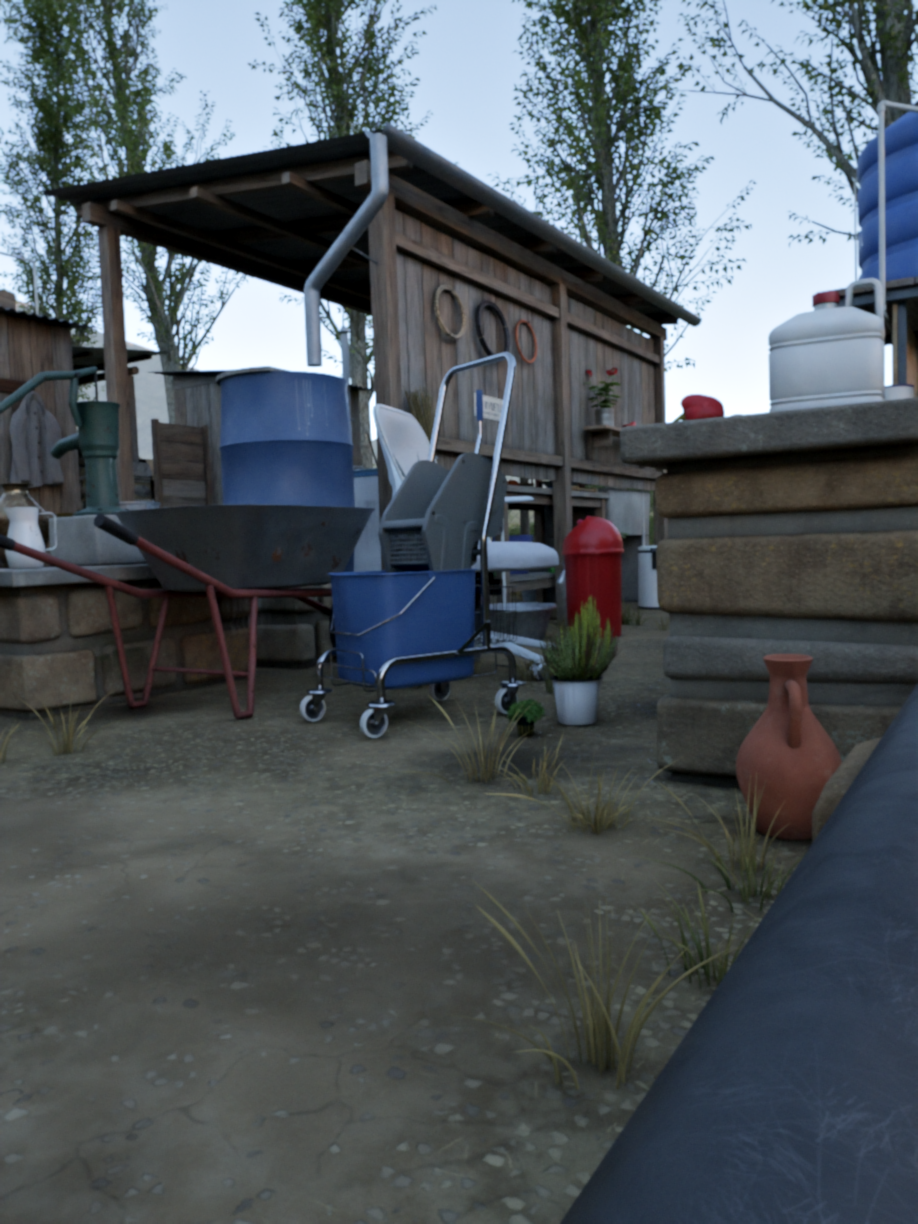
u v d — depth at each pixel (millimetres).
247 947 1102
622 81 9390
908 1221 107
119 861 1430
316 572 2934
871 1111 126
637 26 9150
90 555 3054
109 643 2995
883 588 1560
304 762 2066
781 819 1412
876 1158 117
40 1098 802
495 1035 885
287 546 2770
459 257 4697
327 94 10652
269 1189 679
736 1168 114
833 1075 132
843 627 1617
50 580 2744
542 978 999
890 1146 119
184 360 14005
